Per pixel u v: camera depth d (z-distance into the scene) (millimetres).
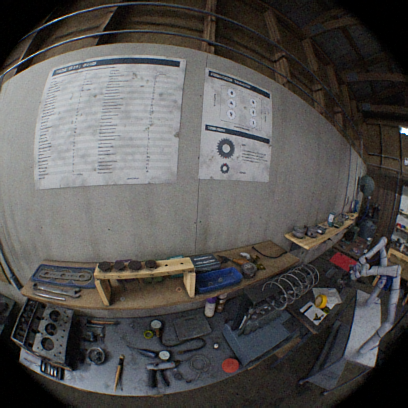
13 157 281
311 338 1010
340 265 1197
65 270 454
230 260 728
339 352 489
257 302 477
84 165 471
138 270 415
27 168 344
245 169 738
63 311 468
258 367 838
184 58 480
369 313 491
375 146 1707
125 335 583
